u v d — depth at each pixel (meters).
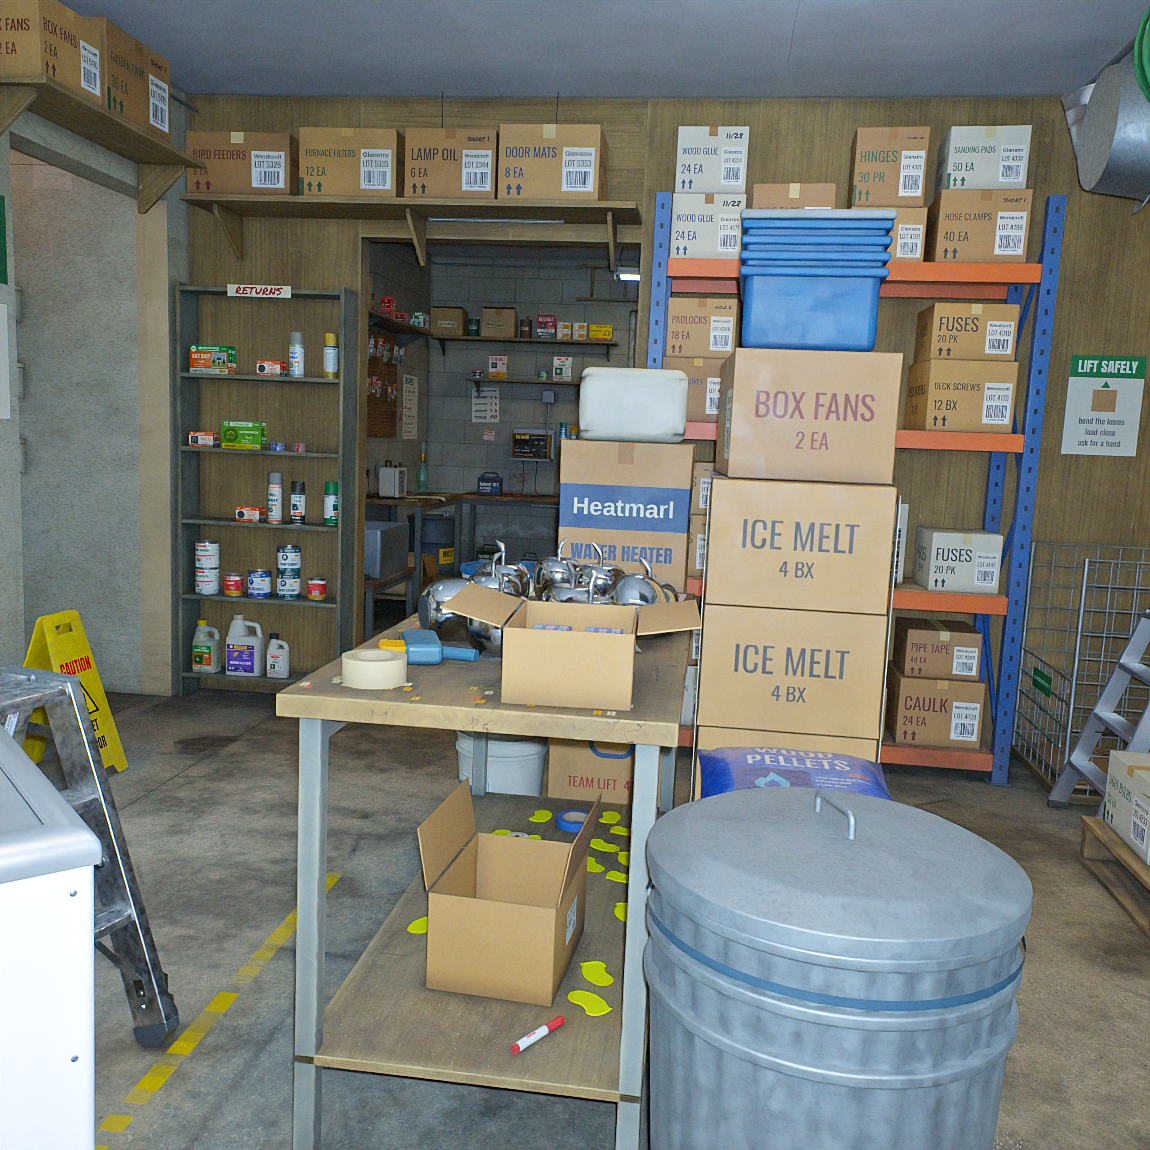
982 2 3.587
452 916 2.114
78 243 4.925
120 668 5.159
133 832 3.455
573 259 9.047
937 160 4.432
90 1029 1.138
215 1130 2.035
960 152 4.152
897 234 4.213
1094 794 4.159
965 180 4.161
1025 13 3.665
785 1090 1.269
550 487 9.313
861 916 1.230
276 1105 2.113
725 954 1.295
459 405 9.331
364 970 2.205
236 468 5.167
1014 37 3.876
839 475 2.485
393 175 4.568
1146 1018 2.592
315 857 1.859
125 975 2.292
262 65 4.513
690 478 3.169
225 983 2.557
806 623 2.440
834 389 2.459
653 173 4.740
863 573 2.408
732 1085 1.301
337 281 4.988
